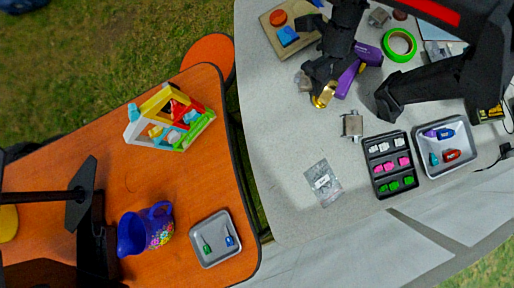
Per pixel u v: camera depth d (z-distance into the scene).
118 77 0.439
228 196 0.376
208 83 0.330
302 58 0.438
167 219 0.265
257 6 0.363
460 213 0.520
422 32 0.562
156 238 0.225
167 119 0.208
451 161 0.616
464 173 0.642
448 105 0.613
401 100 0.390
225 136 0.367
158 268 0.267
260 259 0.416
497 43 0.157
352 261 0.444
